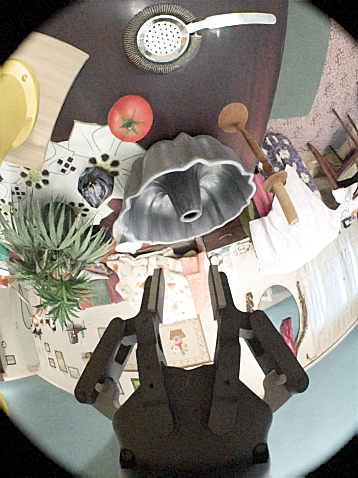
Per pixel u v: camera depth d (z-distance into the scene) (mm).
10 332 1245
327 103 559
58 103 85
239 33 73
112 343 67
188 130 213
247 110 191
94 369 53
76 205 269
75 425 595
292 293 1463
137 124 139
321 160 935
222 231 1368
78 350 1602
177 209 269
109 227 404
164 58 97
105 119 148
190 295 1014
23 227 120
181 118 189
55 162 159
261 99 170
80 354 1580
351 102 430
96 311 1748
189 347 1484
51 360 1555
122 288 1093
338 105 532
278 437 420
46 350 1617
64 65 52
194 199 261
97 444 444
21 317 1580
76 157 175
